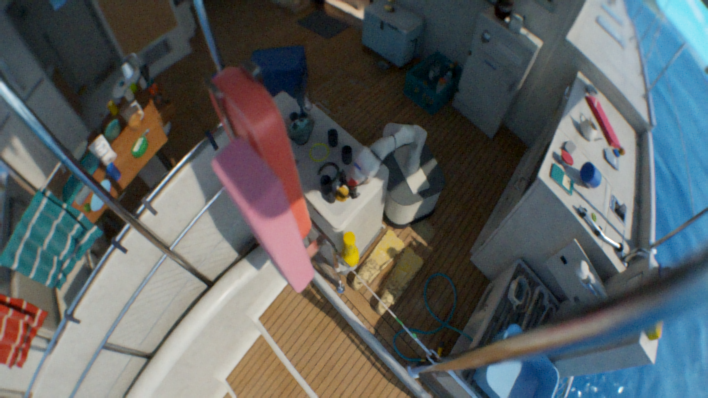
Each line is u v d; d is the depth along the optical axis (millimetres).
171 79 2496
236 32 2850
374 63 2694
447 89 2368
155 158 1735
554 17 1513
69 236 597
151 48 2245
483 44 1878
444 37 2407
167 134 2169
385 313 1802
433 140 2359
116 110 1324
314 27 2904
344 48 2764
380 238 1981
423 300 1854
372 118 2384
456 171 2262
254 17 2998
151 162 1696
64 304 1083
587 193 1123
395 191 1767
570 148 1184
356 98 2465
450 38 2368
